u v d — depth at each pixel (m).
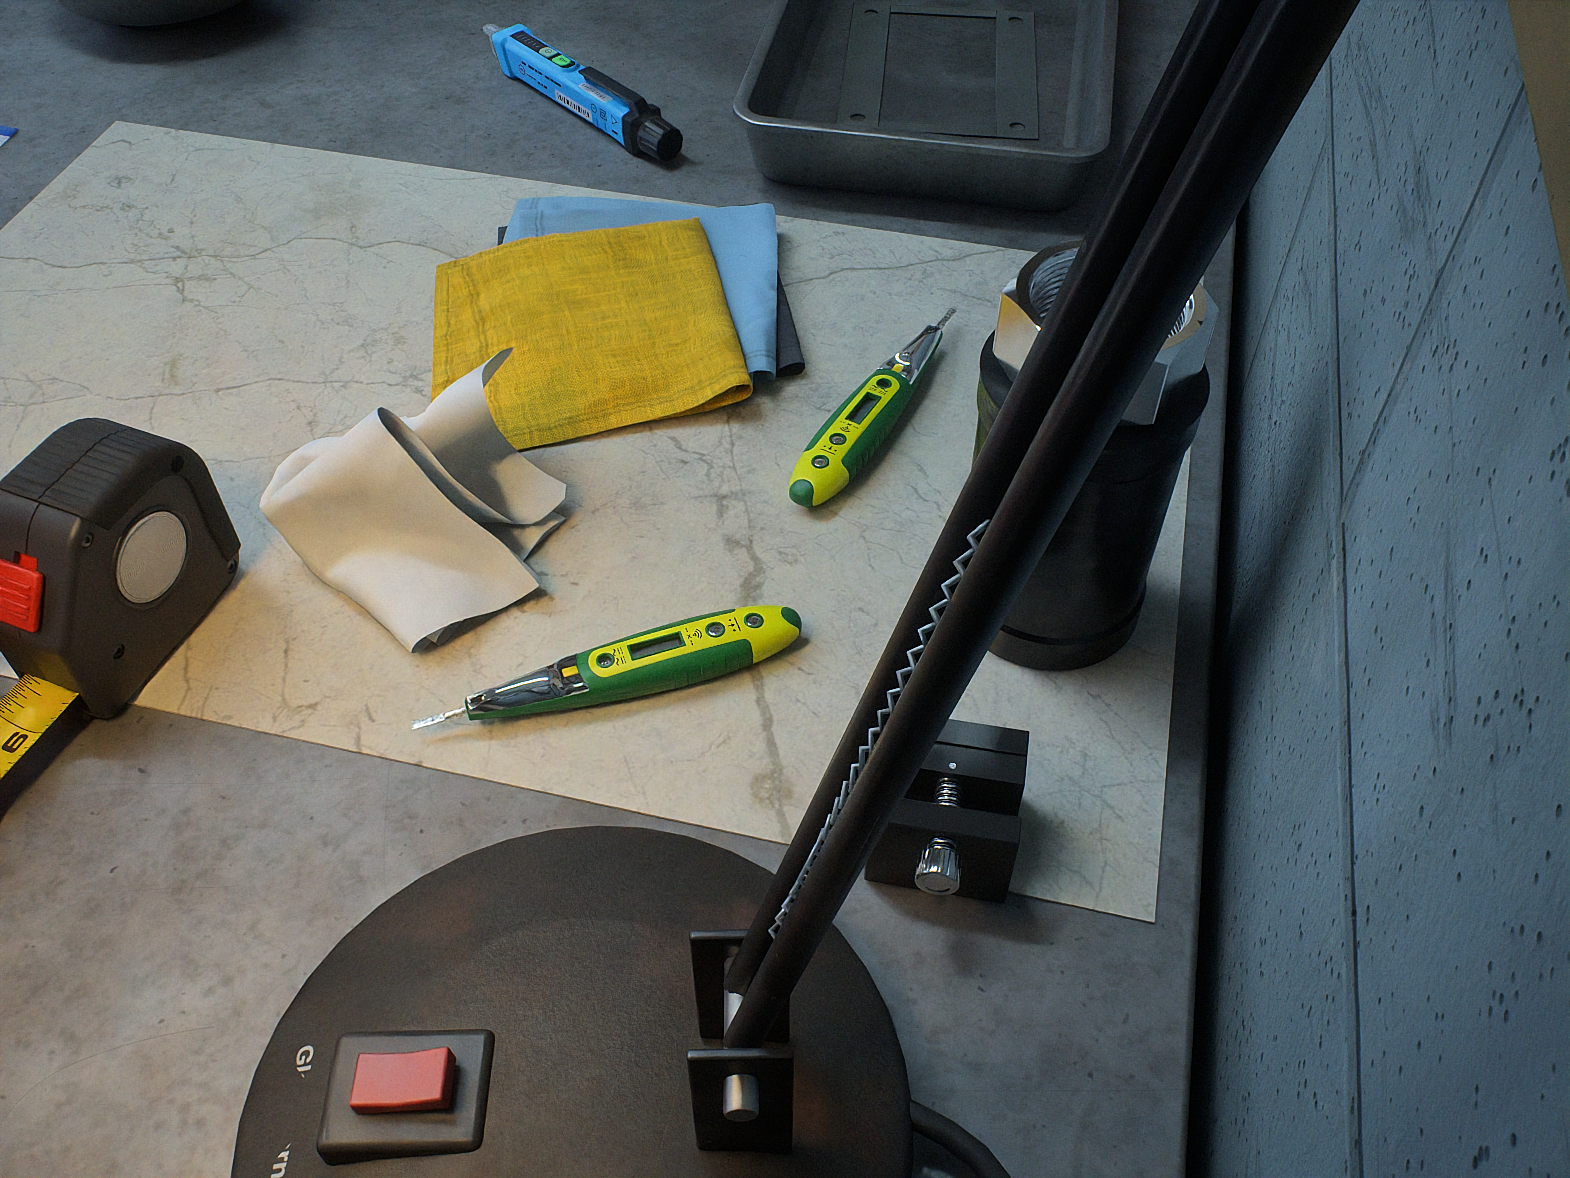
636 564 0.520
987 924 0.424
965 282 0.635
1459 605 0.264
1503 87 0.299
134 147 0.708
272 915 0.426
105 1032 0.401
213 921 0.424
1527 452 0.243
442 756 0.463
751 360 0.579
